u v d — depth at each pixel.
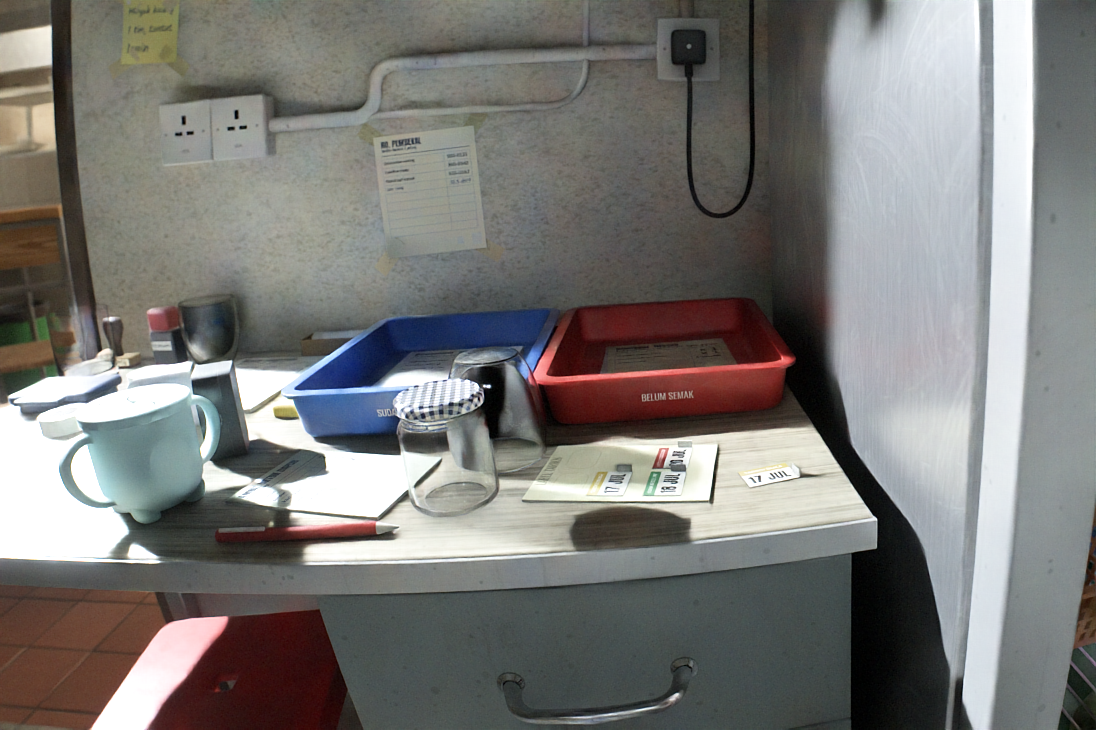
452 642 0.411
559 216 0.929
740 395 0.649
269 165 0.803
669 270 0.982
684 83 0.943
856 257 0.579
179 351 0.741
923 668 0.465
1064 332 0.328
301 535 0.385
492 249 0.910
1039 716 0.377
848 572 0.479
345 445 0.543
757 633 0.469
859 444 0.600
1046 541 0.349
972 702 0.388
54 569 0.310
